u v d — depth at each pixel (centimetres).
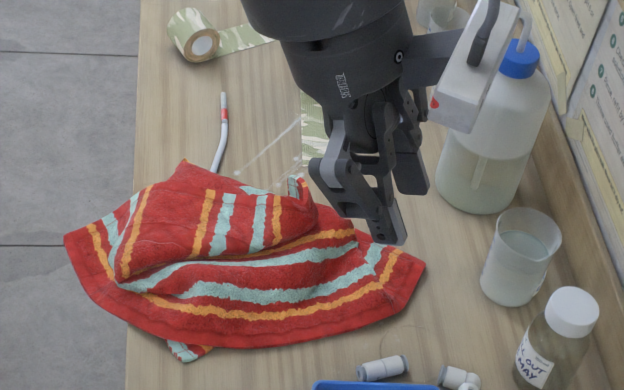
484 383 80.9
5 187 208.8
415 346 82.6
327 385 76.8
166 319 79.7
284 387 78.4
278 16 52.9
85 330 187.0
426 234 91.3
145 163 93.1
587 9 89.7
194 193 86.4
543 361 76.7
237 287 81.1
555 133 94.1
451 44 56.0
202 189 86.7
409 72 57.2
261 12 53.5
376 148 60.8
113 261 82.0
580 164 90.7
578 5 91.7
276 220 83.8
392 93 61.4
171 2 110.4
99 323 188.5
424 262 88.2
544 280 89.2
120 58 241.3
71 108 227.4
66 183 211.6
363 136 58.9
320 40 56.0
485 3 57.9
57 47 241.3
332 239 85.1
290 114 100.2
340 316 83.0
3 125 221.1
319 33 52.8
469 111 53.0
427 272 88.2
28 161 214.6
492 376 81.4
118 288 82.9
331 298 84.2
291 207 83.7
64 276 194.9
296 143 97.4
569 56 93.5
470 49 53.5
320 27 52.6
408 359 81.6
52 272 195.3
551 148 95.0
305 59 56.1
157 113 98.0
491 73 54.1
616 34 83.9
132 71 238.6
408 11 114.6
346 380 79.5
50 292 192.0
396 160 67.3
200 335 79.2
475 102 52.5
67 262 197.4
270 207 84.4
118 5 255.3
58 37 243.9
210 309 79.6
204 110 99.1
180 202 85.7
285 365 79.8
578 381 82.1
